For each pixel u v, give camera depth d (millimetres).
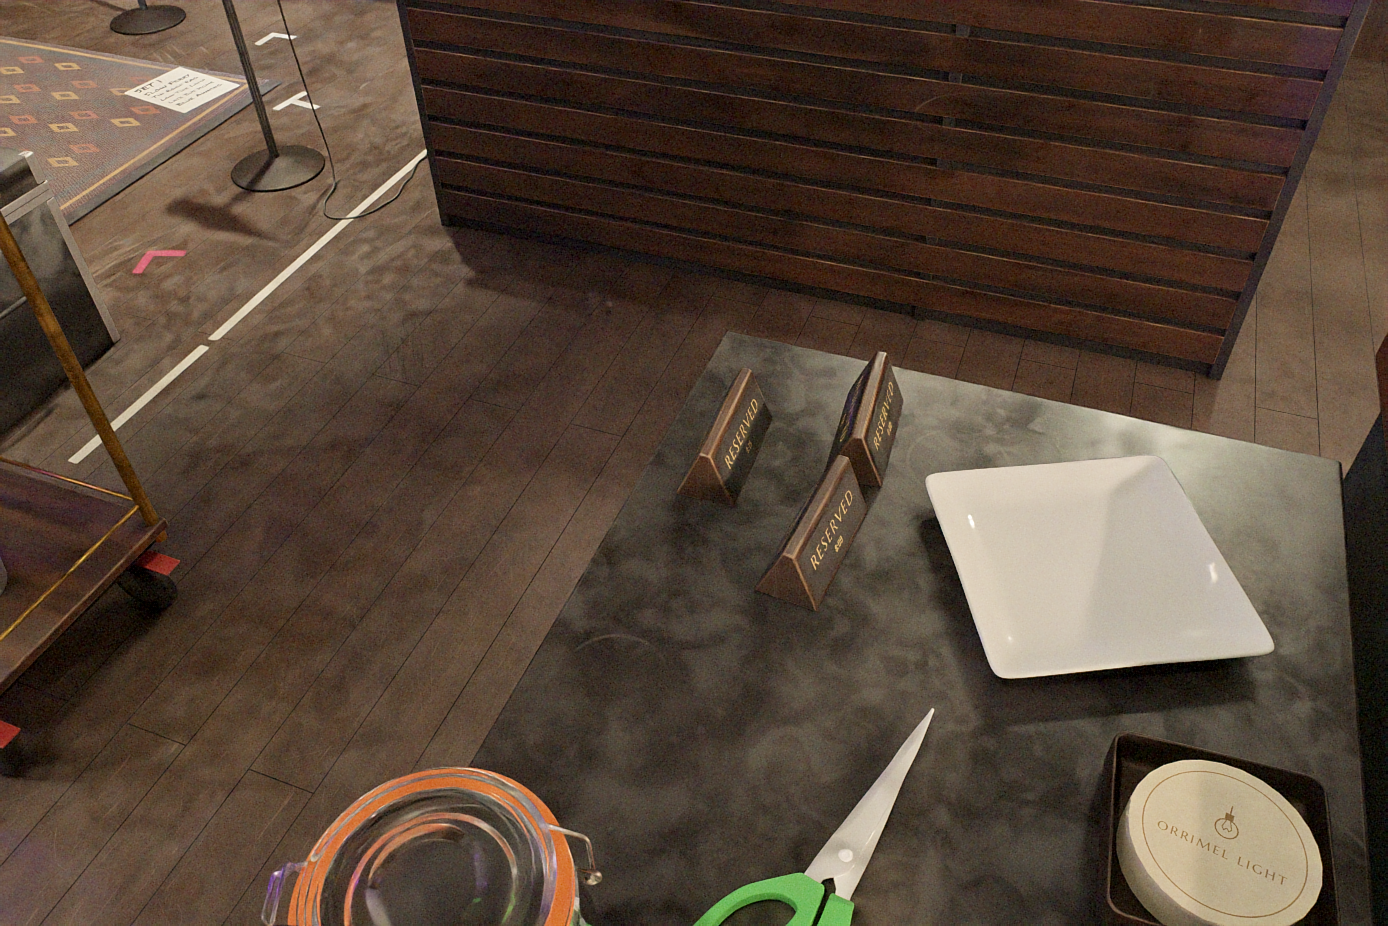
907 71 2112
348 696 1756
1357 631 810
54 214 2236
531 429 2219
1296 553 757
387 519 2042
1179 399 2248
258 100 2886
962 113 2112
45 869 1552
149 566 1791
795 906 575
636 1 2205
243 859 1557
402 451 2178
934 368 2337
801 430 860
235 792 1635
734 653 704
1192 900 548
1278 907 544
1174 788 593
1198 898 548
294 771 1658
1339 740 649
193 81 3452
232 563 1969
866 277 2435
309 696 1757
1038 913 577
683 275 2614
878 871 596
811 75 2173
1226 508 789
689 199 2483
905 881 592
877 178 2267
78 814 1613
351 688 1767
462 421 2241
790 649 706
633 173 2479
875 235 2358
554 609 1878
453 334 2460
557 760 650
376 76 3466
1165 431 851
